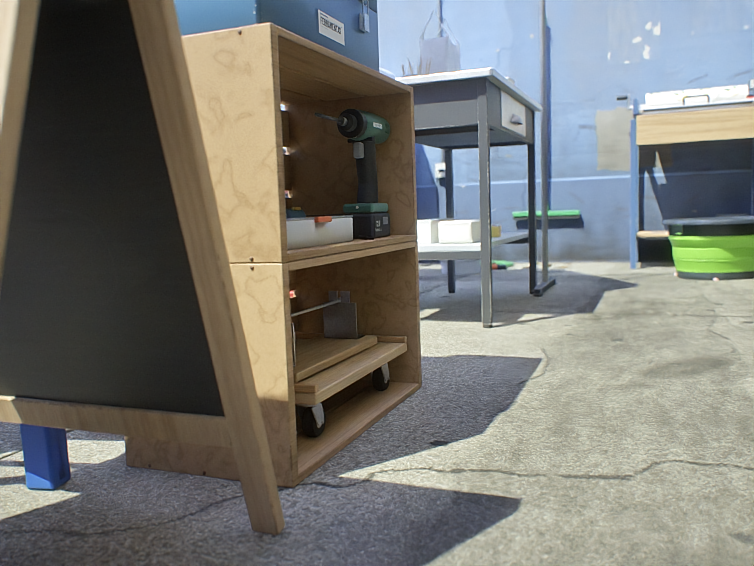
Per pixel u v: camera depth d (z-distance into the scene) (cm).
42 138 71.8
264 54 87.9
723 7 385.0
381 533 79.3
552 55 421.7
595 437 109.0
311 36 107.3
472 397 134.3
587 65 414.8
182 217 68.3
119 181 70.2
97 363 81.0
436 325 217.8
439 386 143.5
